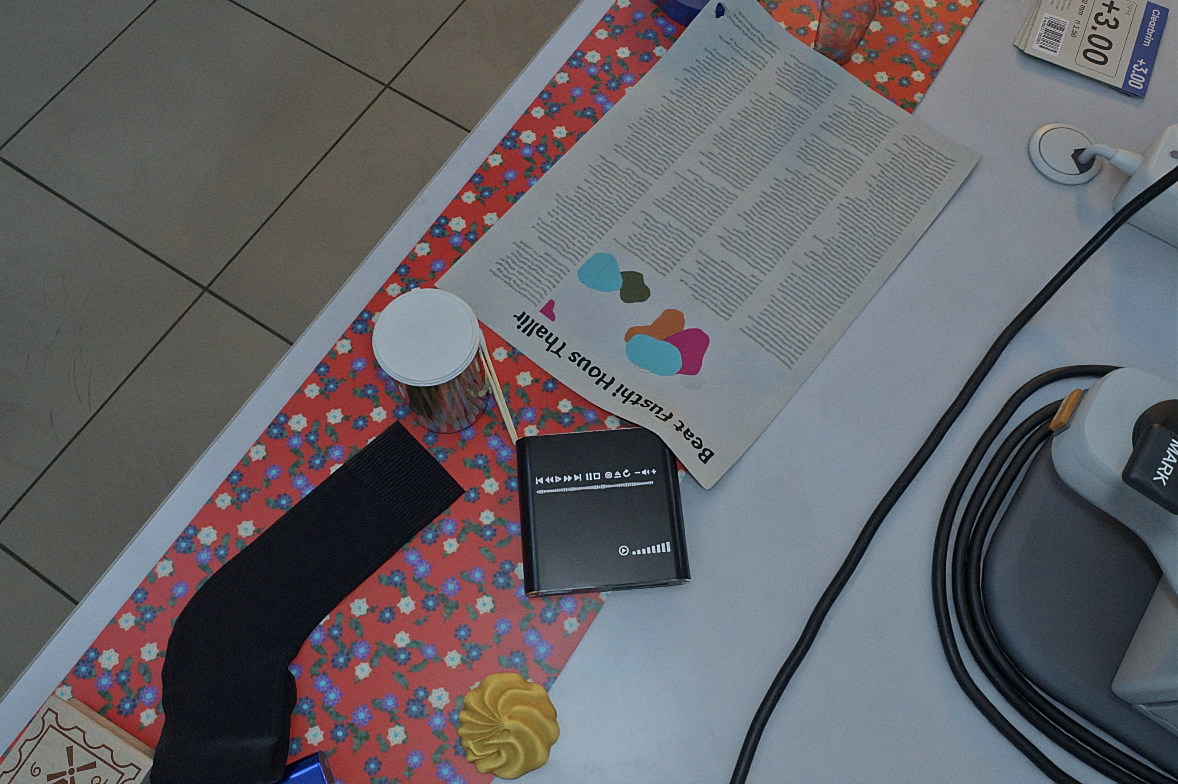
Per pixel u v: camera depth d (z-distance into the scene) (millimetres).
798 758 471
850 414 538
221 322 1393
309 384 539
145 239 1443
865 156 600
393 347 457
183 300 1406
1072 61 628
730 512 517
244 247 1441
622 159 597
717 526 514
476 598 496
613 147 600
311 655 484
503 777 458
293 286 1417
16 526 1278
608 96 615
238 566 498
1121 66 627
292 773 448
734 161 597
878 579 504
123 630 488
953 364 550
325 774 451
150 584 497
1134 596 482
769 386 542
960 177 594
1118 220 536
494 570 501
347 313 558
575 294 561
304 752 467
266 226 1454
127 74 1558
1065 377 543
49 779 435
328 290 1415
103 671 480
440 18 1607
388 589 497
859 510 518
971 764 470
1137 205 529
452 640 488
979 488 516
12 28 1592
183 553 503
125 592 497
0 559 1261
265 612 490
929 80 623
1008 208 590
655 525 494
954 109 618
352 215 1463
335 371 542
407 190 1480
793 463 527
